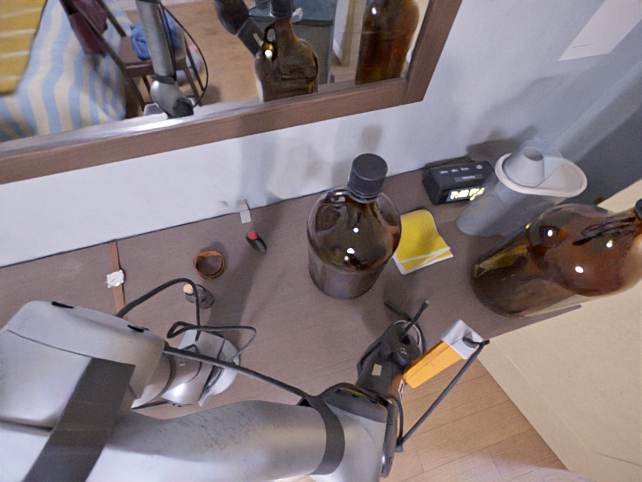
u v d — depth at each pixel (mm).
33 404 100
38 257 651
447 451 1132
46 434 98
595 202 604
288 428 154
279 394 513
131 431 115
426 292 605
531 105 681
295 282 615
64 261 636
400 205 713
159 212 634
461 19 438
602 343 725
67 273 623
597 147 770
